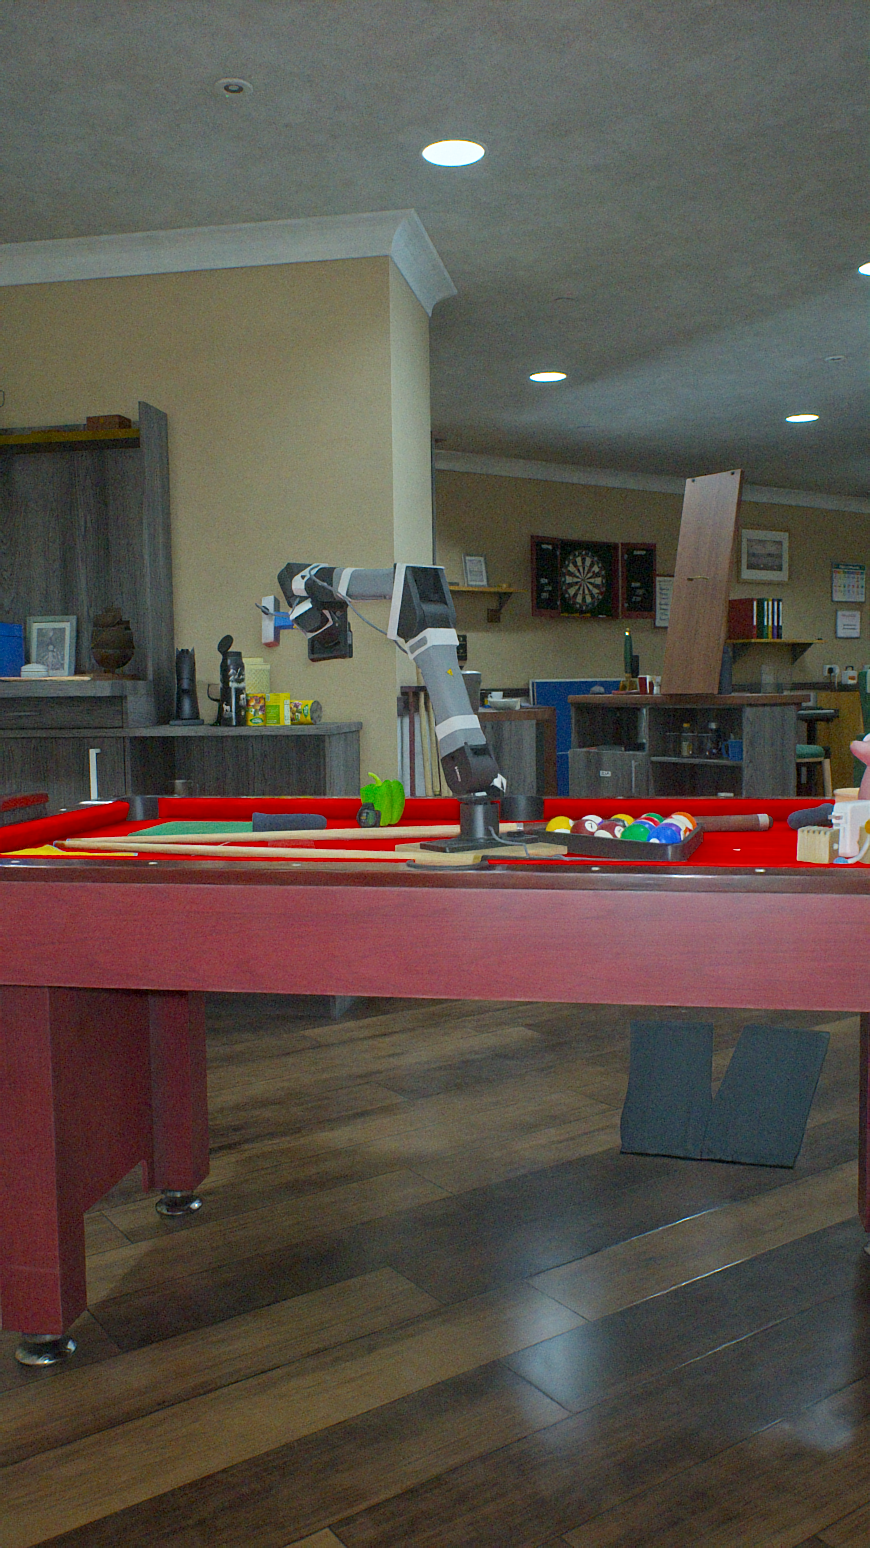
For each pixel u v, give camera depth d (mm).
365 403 4060
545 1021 3784
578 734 6644
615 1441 1692
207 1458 1669
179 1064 2400
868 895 1442
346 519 4103
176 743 4237
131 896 1609
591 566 8794
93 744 3900
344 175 3620
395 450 4103
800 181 3715
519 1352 1920
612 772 6360
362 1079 3256
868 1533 1503
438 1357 1910
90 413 4234
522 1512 1551
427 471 4665
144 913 1608
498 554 8358
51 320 4233
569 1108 3011
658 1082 3180
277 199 3791
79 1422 1755
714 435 7583
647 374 6039
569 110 3229
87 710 3891
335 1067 3362
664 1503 1563
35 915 1636
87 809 2363
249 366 4121
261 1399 1805
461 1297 2095
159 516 4110
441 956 1541
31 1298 1886
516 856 1754
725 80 3080
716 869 1505
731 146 3463
